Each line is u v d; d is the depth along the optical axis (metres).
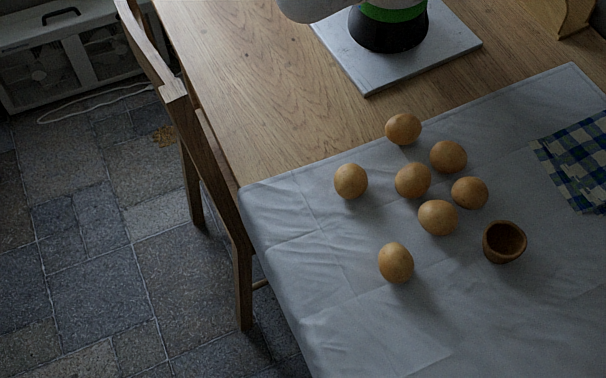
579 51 1.151
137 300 1.709
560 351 0.844
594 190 0.968
